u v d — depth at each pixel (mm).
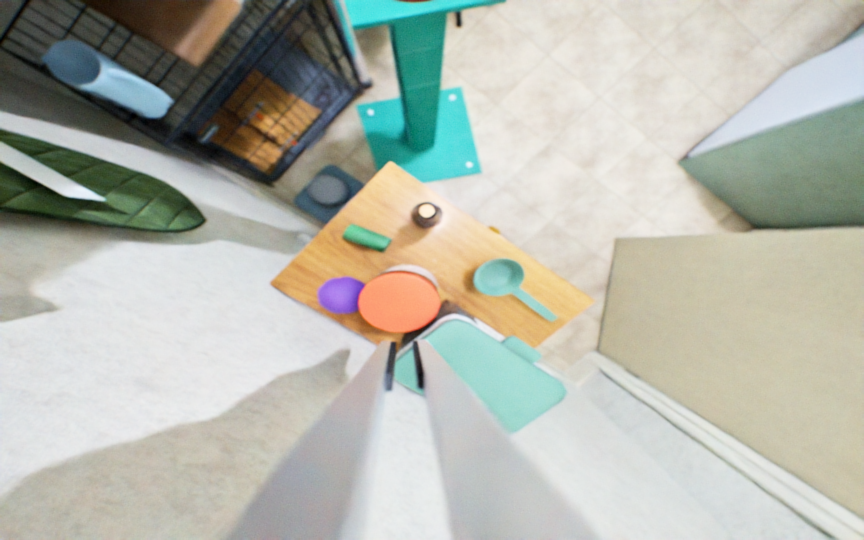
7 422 135
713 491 700
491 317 412
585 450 575
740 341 734
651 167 1158
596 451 610
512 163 1139
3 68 646
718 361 790
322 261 385
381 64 1042
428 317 287
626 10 1022
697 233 1232
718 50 1062
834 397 565
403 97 717
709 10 1029
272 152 1064
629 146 1136
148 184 361
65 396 158
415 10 390
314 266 386
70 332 191
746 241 718
